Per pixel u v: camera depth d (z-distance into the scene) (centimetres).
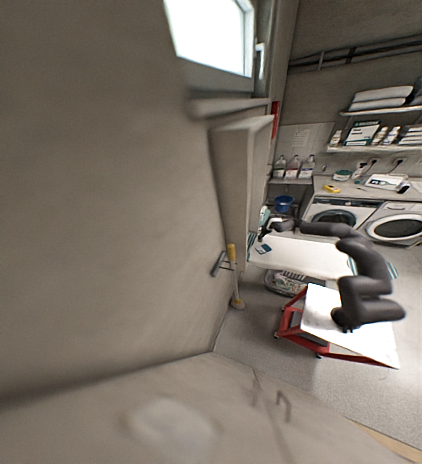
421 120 139.1
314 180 190.6
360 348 65.2
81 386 23.3
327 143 174.2
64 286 19.8
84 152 18.3
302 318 76.3
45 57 14.0
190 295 58.8
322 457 28.7
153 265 34.8
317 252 107.0
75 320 22.1
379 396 103.3
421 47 108.9
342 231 66.4
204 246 59.8
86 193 19.5
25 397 18.8
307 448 29.9
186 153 35.9
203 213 51.9
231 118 54.0
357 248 55.9
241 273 188.2
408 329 129.9
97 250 22.5
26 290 16.6
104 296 25.4
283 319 129.3
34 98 14.0
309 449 29.8
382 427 93.8
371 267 54.4
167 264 39.8
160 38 23.5
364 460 33.9
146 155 26.2
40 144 15.0
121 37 18.9
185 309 57.7
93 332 25.1
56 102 15.3
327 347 111.0
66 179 17.4
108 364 29.7
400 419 95.4
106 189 21.6
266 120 53.1
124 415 20.7
